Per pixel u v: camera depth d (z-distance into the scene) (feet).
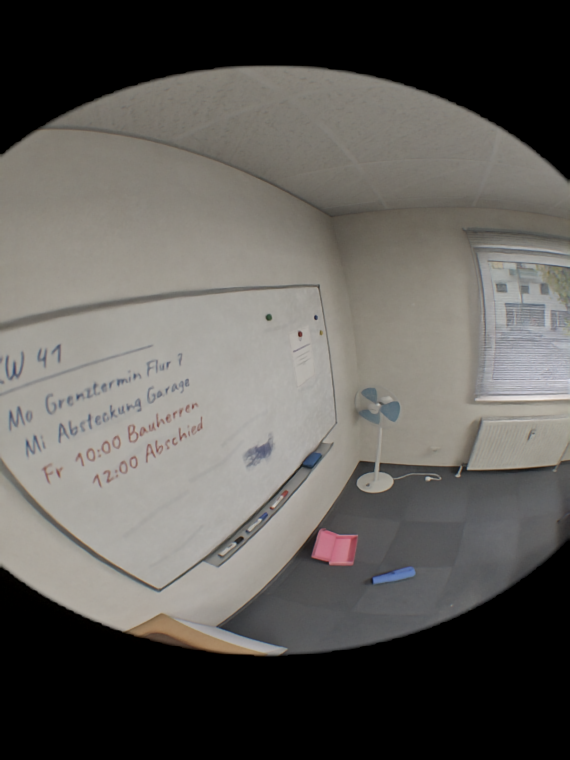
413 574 2.857
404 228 5.042
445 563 2.983
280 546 3.789
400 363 6.326
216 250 2.587
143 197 1.740
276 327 3.465
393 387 6.616
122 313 1.738
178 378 2.191
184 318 2.233
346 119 1.392
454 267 4.862
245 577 2.865
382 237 5.388
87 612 0.630
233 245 2.806
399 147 1.930
